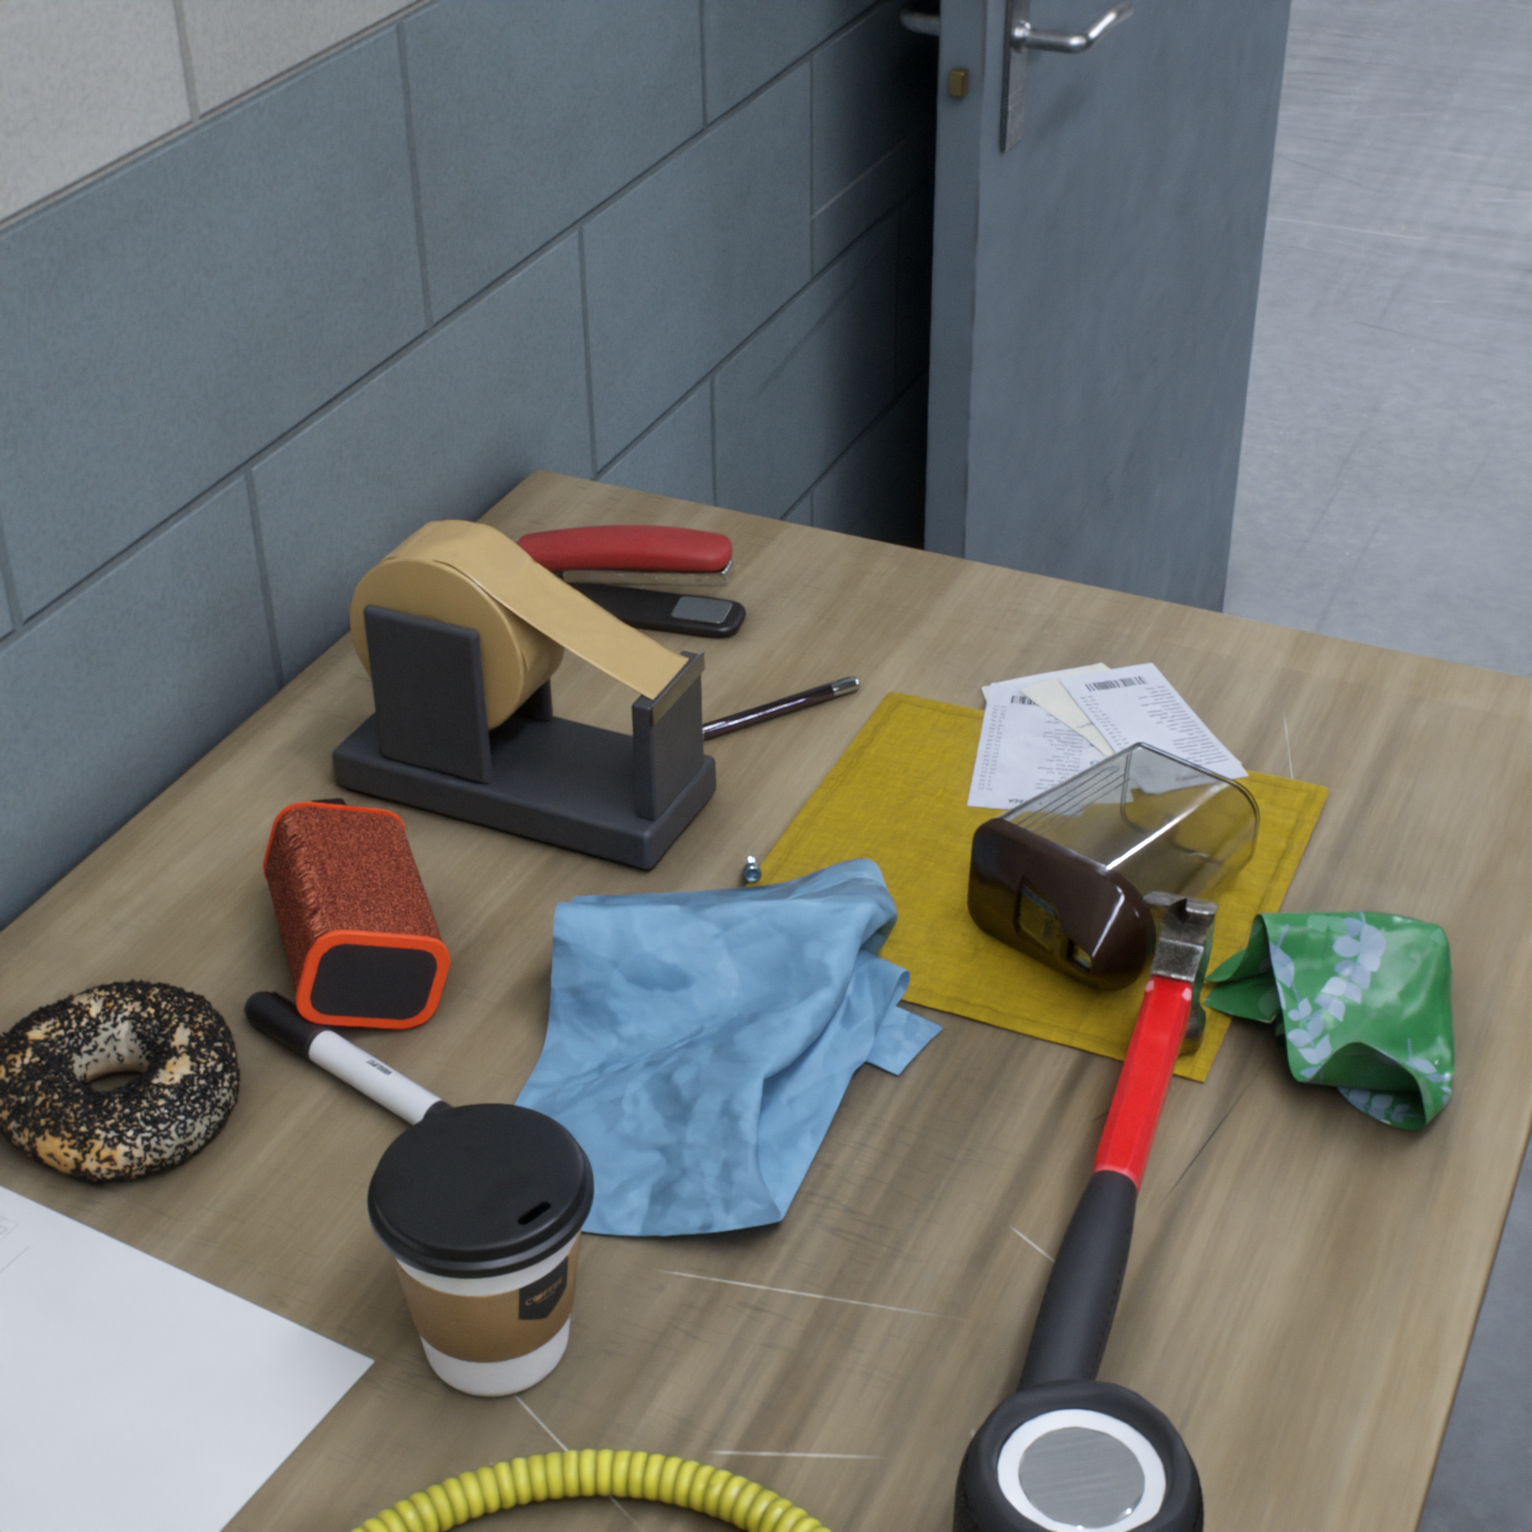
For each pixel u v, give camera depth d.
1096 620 1.500
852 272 2.172
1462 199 4.373
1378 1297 1.033
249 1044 1.178
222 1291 1.043
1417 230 4.255
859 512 2.334
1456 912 1.252
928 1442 0.971
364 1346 1.017
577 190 1.666
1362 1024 1.140
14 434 1.194
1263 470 3.512
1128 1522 0.731
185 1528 0.940
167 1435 0.978
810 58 1.978
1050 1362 0.943
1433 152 4.571
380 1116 1.134
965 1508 0.742
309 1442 0.975
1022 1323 1.023
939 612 1.511
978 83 1.915
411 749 1.318
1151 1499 0.738
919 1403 0.988
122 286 1.243
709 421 1.959
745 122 1.891
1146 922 1.163
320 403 1.435
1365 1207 1.077
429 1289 0.948
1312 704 1.418
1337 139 4.636
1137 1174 1.017
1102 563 2.563
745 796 1.347
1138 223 2.377
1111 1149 1.024
